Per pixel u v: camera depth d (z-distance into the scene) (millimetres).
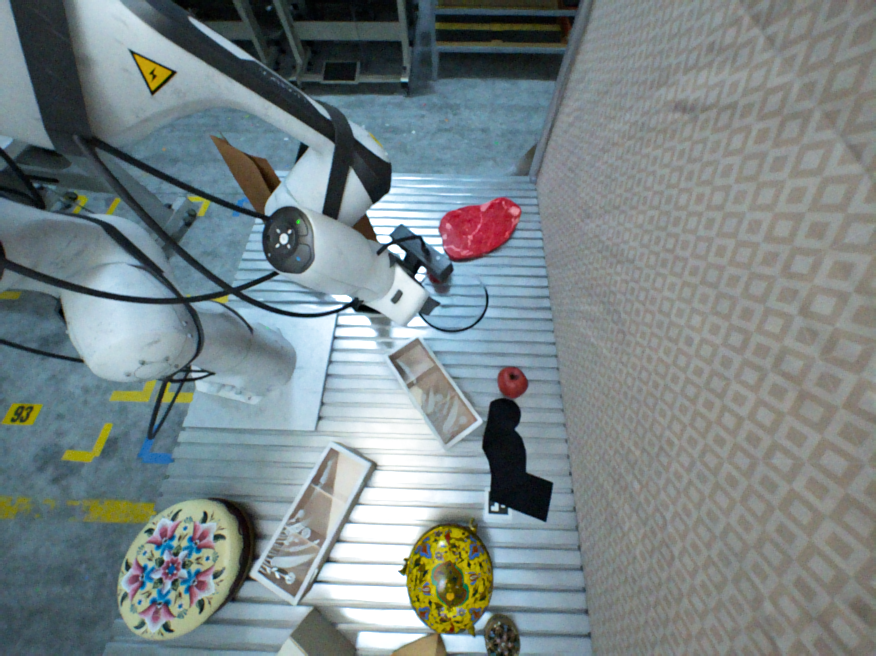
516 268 815
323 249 306
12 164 314
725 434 278
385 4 2805
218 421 646
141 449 1386
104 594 1175
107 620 1144
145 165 225
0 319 1648
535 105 2394
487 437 634
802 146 222
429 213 891
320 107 307
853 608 187
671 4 361
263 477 613
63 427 1424
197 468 620
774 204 241
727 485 275
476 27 2319
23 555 1224
